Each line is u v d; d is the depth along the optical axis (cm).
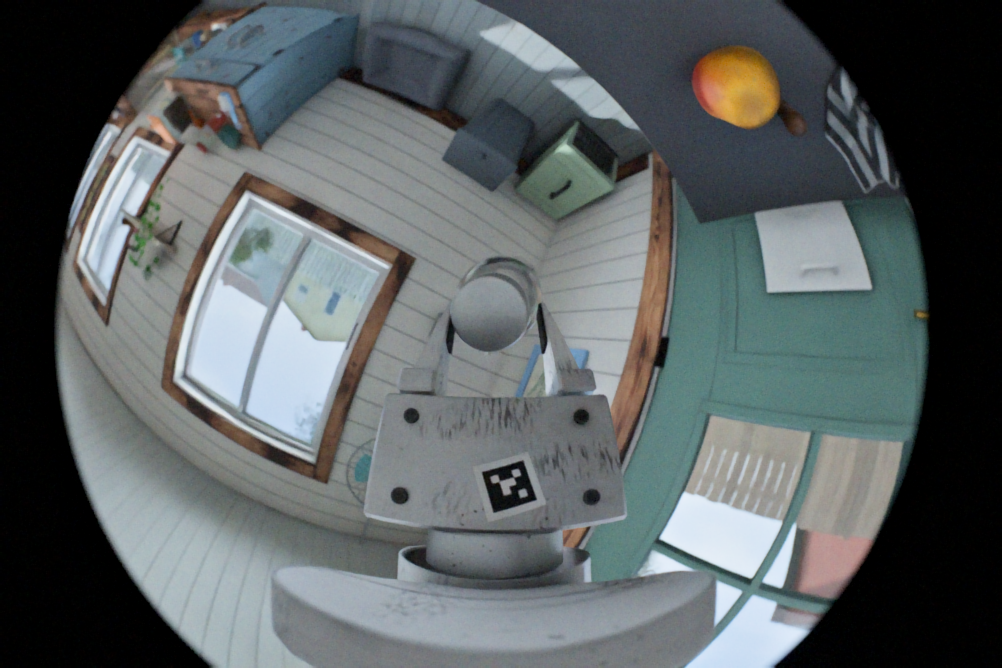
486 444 8.2
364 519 90.8
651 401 54.0
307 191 79.3
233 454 61.8
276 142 66.6
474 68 76.0
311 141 75.9
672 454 42.6
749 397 32.0
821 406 15.4
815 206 18.3
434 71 76.4
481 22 49.3
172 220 40.3
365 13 39.7
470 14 45.4
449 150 93.3
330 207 85.4
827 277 17.2
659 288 62.8
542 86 77.5
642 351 60.6
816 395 17.2
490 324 13.7
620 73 22.0
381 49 60.6
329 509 83.0
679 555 27.1
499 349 14.1
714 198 33.9
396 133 95.8
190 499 31.2
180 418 46.4
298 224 82.7
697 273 54.2
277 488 71.4
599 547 43.2
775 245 31.2
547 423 8.6
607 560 39.2
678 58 13.8
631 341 65.2
